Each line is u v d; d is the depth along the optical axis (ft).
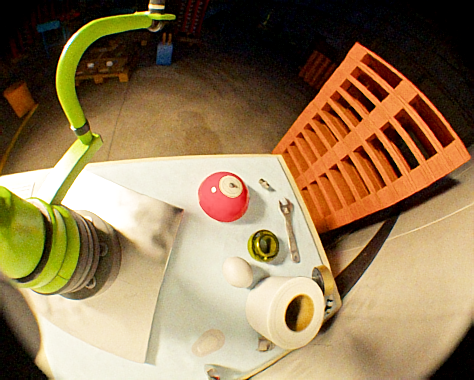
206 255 1.072
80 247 0.443
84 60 3.854
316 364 0.621
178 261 0.976
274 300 0.751
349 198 3.970
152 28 0.589
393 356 0.337
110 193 0.954
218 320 0.846
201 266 1.017
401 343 0.382
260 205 1.478
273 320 0.682
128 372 0.418
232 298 0.965
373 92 4.282
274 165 1.846
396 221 3.073
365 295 1.196
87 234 0.534
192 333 0.739
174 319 0.754
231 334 0.812
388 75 2.562
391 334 0.509
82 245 0.454
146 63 7.264
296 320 0.820
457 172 2.410
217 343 0.743
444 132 1.563
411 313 0.543
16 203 0.189
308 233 1.521
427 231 1.451
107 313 0.568
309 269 1.304
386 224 3.165
